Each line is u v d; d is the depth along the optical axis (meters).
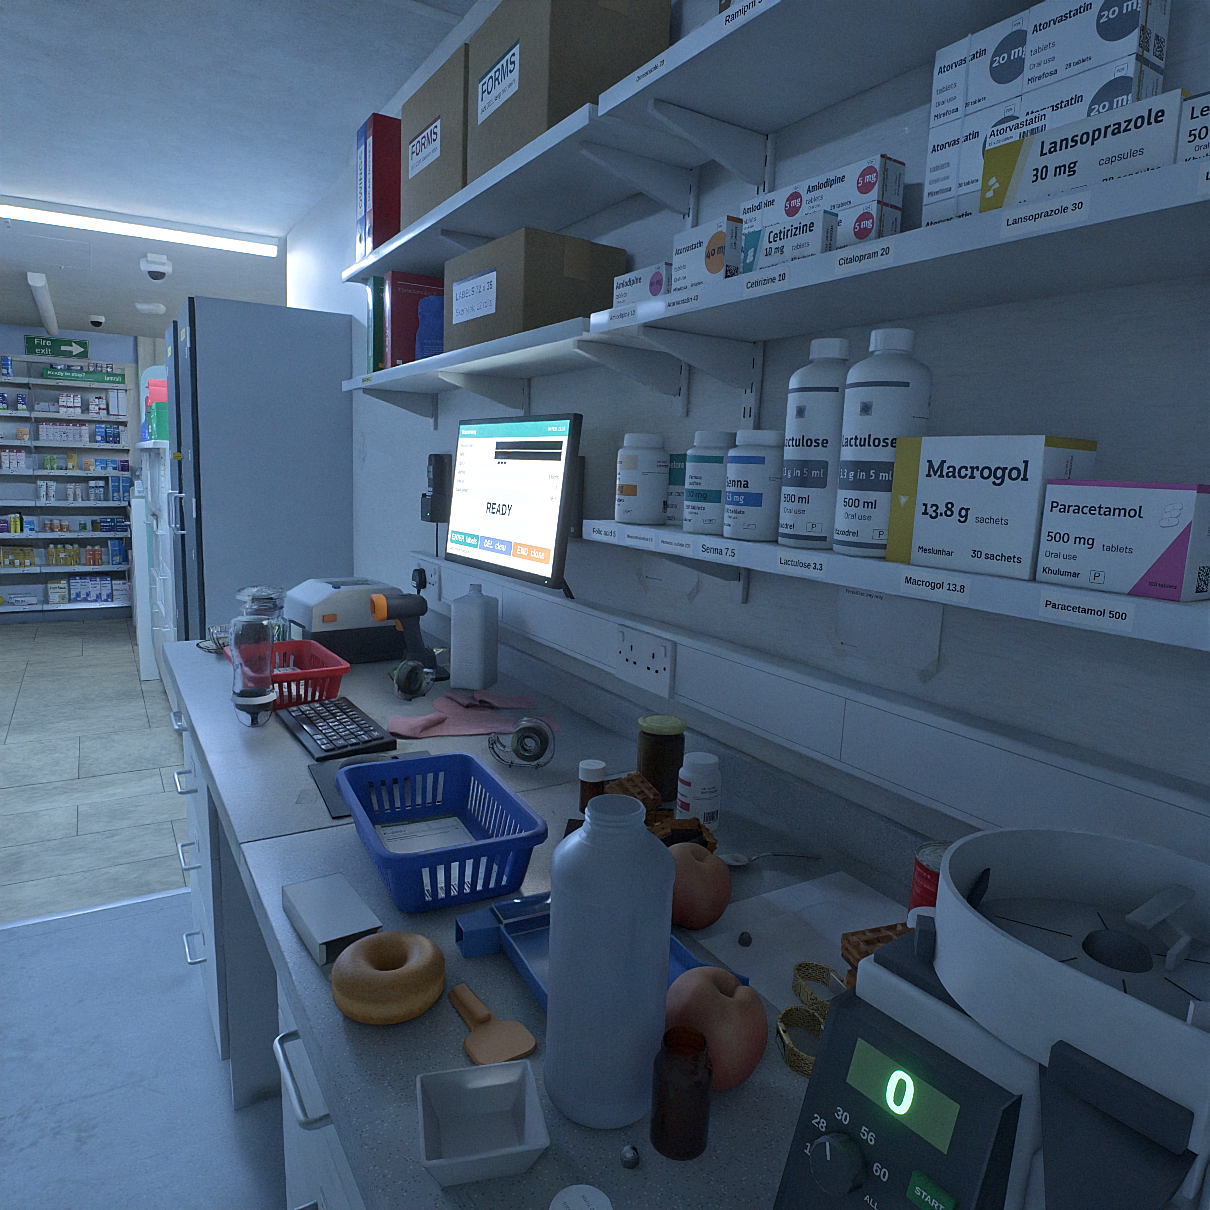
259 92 2.140
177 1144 1.623
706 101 0.963
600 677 1.498
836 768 0.970
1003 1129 0.392
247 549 2.683
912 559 0.674
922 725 0.862
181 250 3.848
